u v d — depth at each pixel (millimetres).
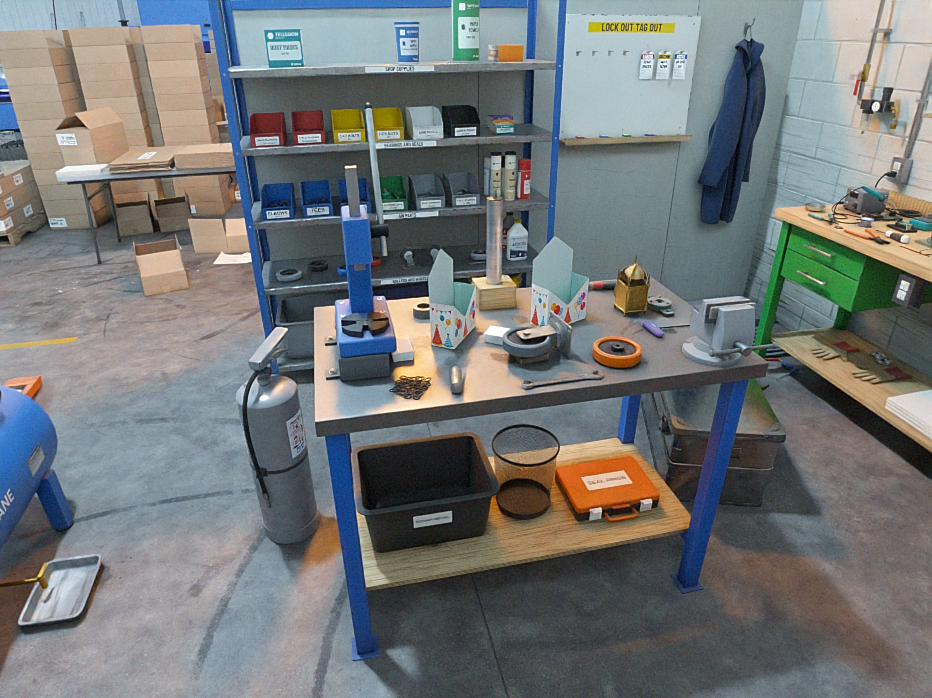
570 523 1976
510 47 2780
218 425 2868
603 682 1710
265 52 2848
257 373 1932
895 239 2409
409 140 2765
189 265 4878
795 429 2794
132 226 5606
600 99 3276
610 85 3253
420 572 1801
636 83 3278
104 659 1775
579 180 3486
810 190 3424
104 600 1968
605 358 1543
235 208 6475
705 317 1530
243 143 2764
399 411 1383
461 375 1476
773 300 3036
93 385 3205
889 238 2442
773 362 3364
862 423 2828
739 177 3550
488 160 3074
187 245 5349
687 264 3905
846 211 2814
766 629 1852
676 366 1551
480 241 3525
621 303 1833
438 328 1634
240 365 3389
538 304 1725
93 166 4711
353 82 2993
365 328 1497
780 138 3605
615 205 3607
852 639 1811
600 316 1827
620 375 1514
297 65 2594
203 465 2601
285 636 1852
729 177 3574
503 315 1839
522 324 1782
